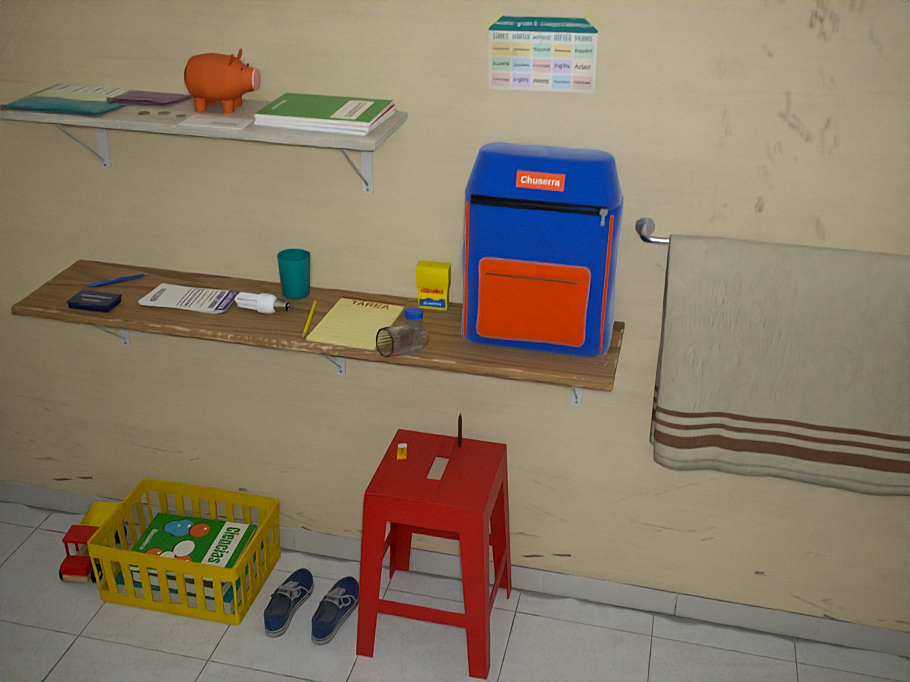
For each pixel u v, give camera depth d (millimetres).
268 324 2132
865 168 1905
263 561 2630
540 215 1908
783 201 1969
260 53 2085
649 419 2257
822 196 1947
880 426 2016
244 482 2625
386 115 1998
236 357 2450
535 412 2320
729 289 1962
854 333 1941
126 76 2180
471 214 1945
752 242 1944
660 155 1984
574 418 2302
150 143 2240
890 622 2349
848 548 2286
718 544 2364
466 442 2337
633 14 1878
